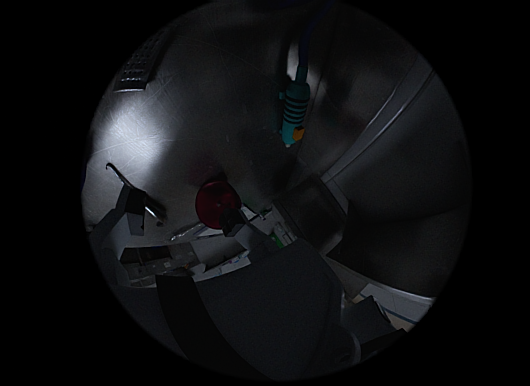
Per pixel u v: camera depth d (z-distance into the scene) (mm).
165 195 121
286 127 152
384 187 133
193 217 243
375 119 95
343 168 208
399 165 92
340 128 147
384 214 150
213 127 103
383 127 90
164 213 129
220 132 115
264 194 500
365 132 121
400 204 109
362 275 96
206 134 104
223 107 90
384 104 64
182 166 112
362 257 130
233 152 162
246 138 153
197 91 57
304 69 70
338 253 196
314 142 224
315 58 73
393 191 117
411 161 71
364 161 152
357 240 185
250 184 310
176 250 1375
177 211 173
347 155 180
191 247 1869
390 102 60
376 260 99
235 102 93
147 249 953
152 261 706
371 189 163
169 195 128
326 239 281
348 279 234
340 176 229
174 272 1263
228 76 62
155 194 102
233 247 1995
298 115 126
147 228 123
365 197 186
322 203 314
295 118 130
